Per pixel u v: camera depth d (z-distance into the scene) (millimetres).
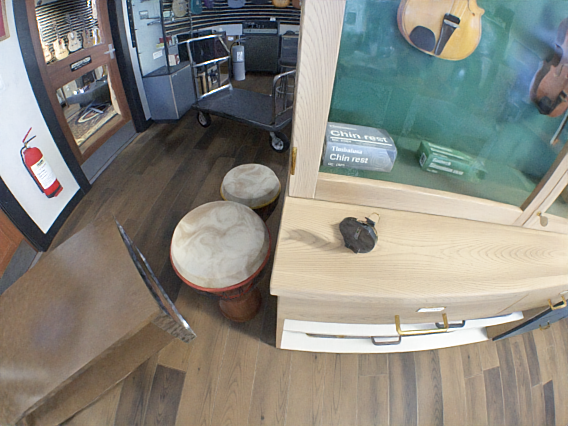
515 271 318
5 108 585
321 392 821
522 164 592
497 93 450
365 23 409
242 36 3362
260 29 3285
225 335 974
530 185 551
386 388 825
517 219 383
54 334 460
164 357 852
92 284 629
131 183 1643
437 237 370
